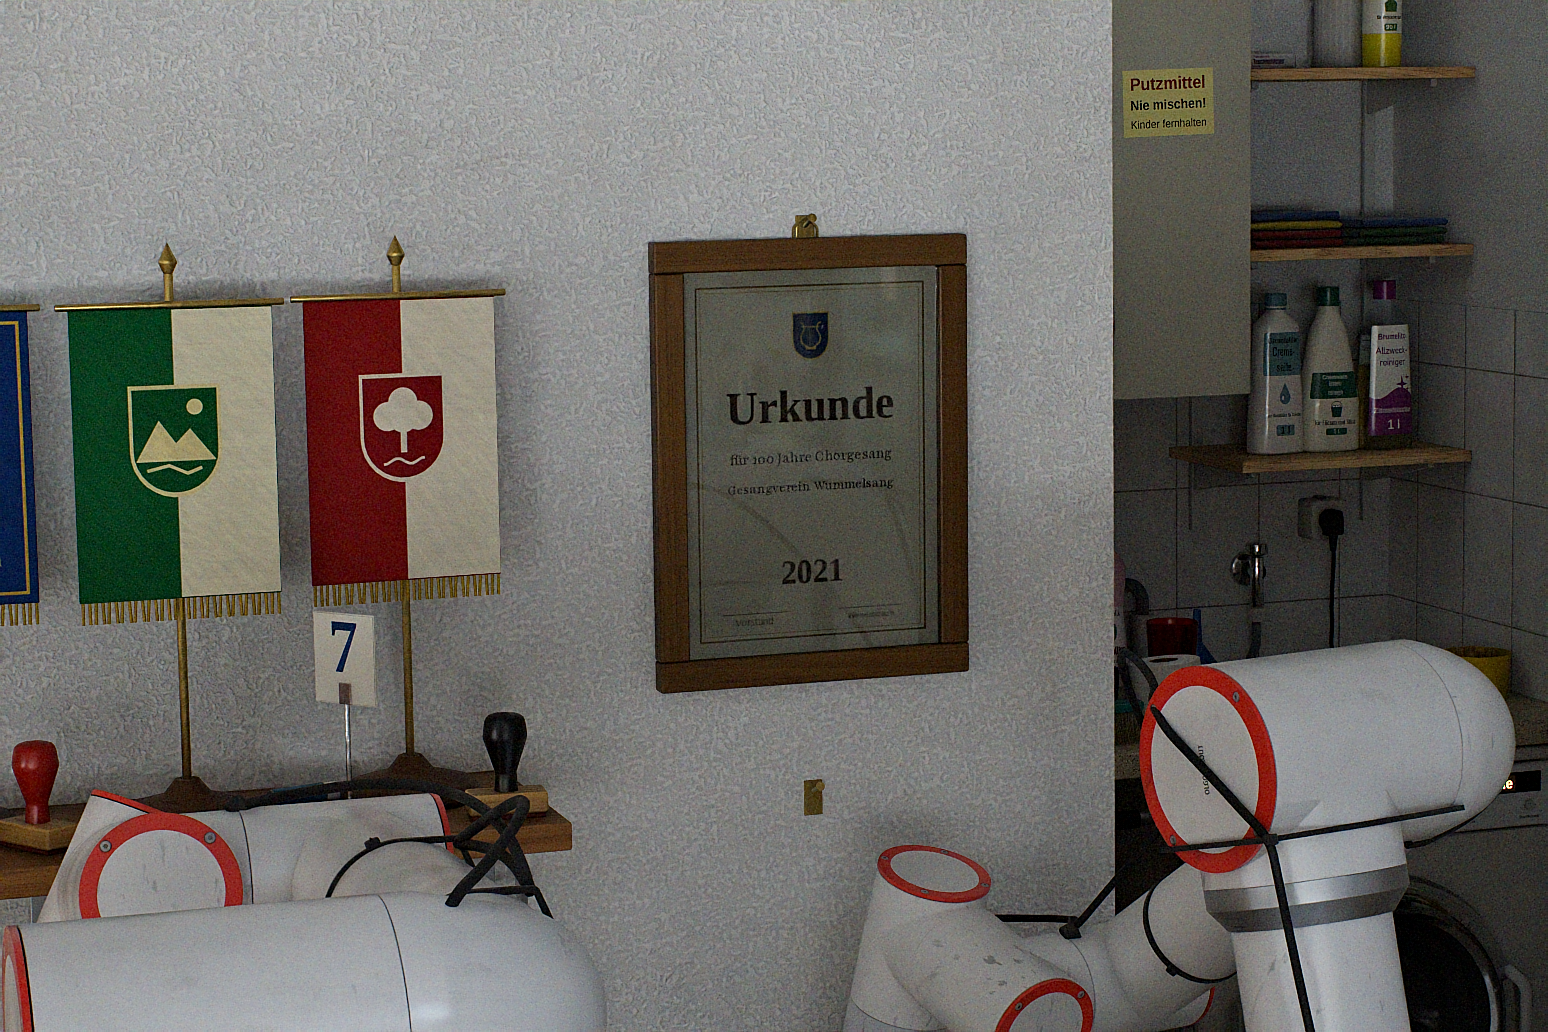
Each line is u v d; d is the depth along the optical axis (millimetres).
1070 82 2376
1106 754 2444
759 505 2325
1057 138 2378
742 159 2304
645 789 2332
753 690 2350
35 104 2146
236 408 2105
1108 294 2404
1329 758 1787
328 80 2206
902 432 2352
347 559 2159
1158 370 4973
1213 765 1807
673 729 2334
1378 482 5477
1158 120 4927
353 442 2152
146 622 2206
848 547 2350
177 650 2215
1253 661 1823
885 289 2335
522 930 1266
